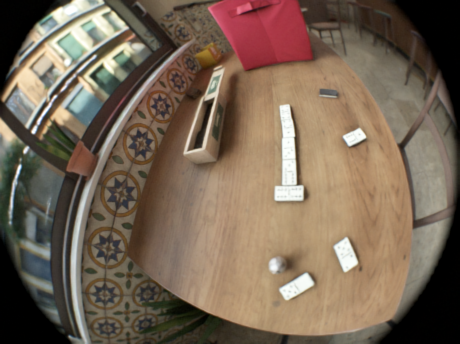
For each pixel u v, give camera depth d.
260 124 0.328
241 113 0.377
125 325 0.223
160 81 0.561
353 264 0.115
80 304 0.120
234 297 0.178
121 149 0.416
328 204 0.185
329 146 0.224
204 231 0.268
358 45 1.119
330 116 0.246
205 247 0.250
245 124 0.351
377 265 0.091
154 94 0.538
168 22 0.604
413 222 0.157
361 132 0.189
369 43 1.005
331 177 0.201
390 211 0.115
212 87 0.437
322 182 0.206
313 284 0.132
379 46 0.867
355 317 0.060
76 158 0.266
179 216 0.315
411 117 0.478
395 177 0.127
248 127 0.341
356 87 0.233
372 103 0.196
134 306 0.309
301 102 0.299
